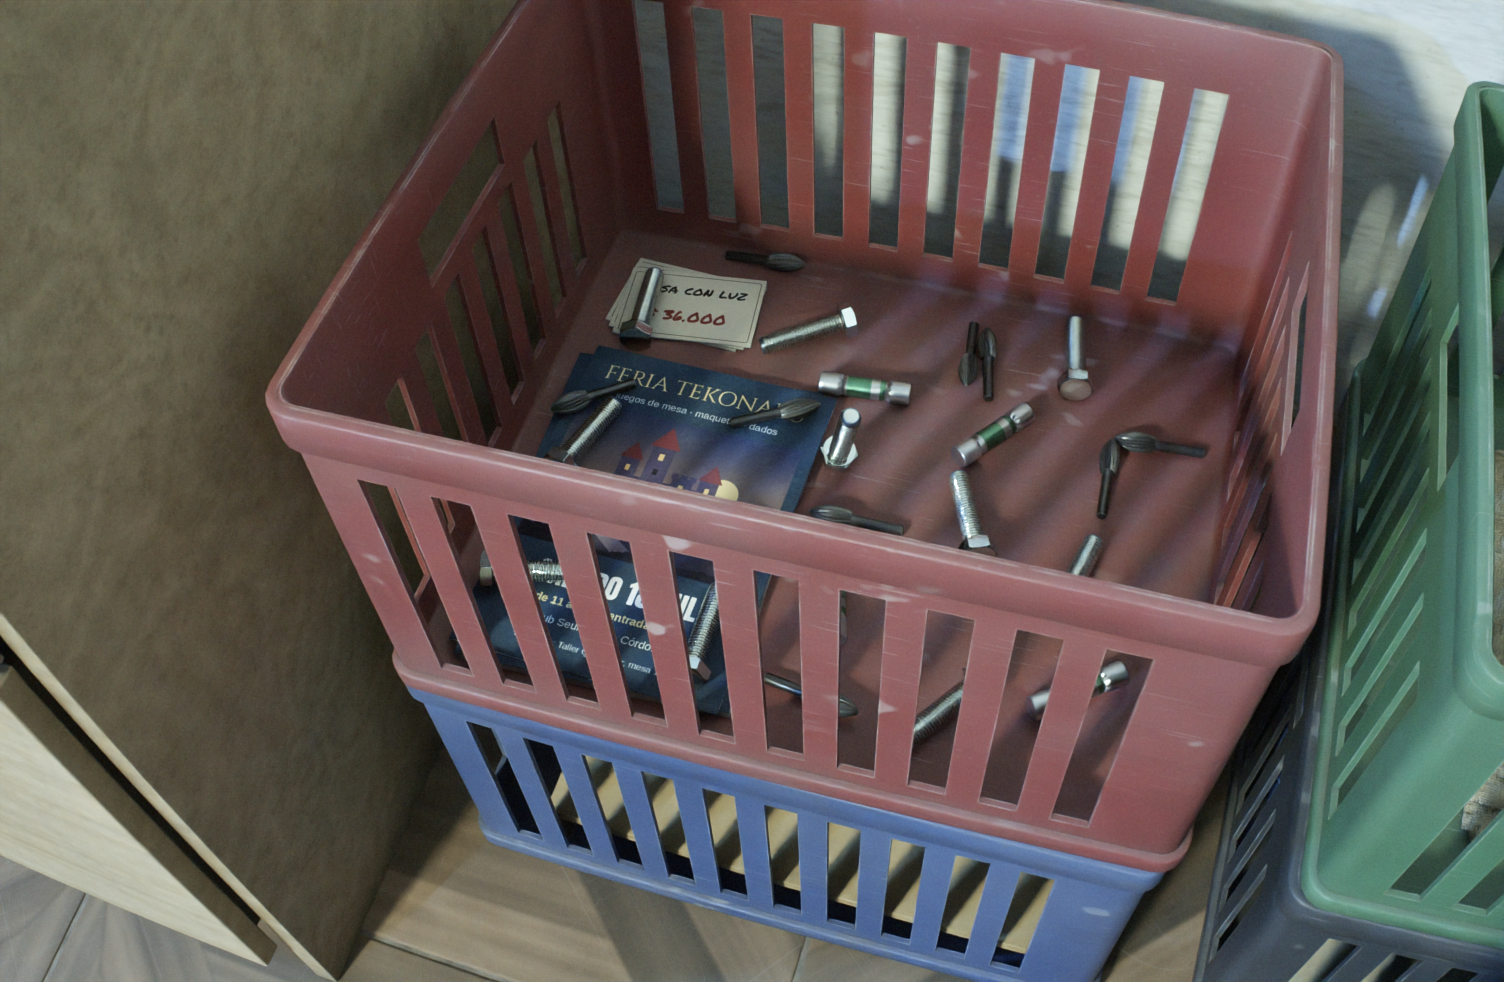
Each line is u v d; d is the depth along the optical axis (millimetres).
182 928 813
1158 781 599
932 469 805
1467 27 748
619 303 881
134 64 505
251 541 676
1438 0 741
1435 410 623
